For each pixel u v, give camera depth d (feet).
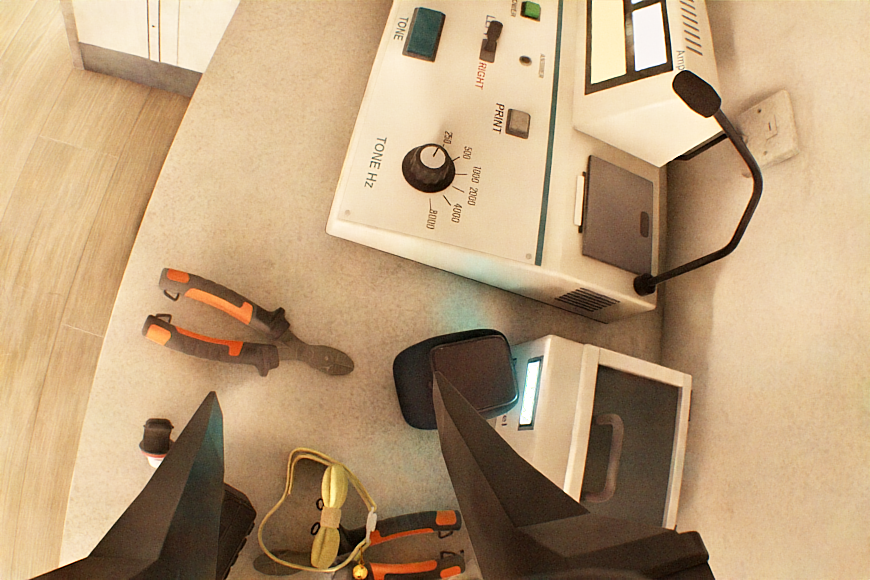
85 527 1.368
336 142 1.906
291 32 1.939
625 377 1.761
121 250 3.842
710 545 1.671
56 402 3.448
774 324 1.701
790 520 1.403
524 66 1.968
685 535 0.293
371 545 1.659
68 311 3.609
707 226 2.145
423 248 1.757
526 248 1.767
